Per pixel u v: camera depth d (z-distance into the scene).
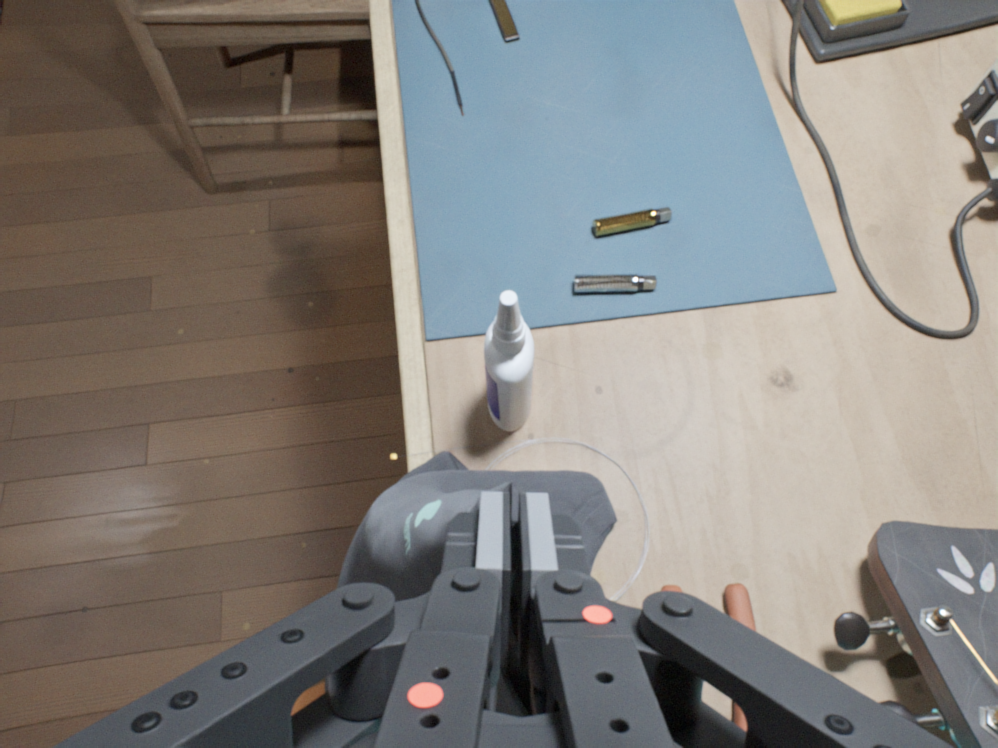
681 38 0.555
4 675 1.226
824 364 0.449
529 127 0.522
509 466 0.425
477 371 0.449
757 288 0.468
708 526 0.410
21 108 1.714
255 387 1.430
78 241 1.568
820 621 0.389
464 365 0.451
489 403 0.418
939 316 0.462
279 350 1.461
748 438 0.431
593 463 0.425
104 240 1.569
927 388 0.442
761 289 0.467
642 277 0.461
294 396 1.421
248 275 1.532
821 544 0.406
